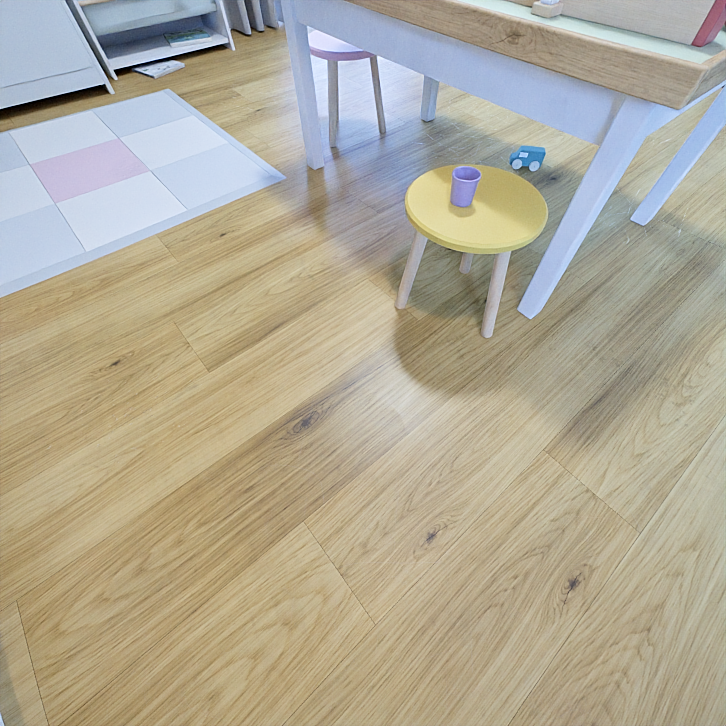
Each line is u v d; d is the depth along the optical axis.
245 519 0.618
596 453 0.673
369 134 1.375
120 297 0.914
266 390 0.759
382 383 0.765
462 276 0.940
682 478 0.646
